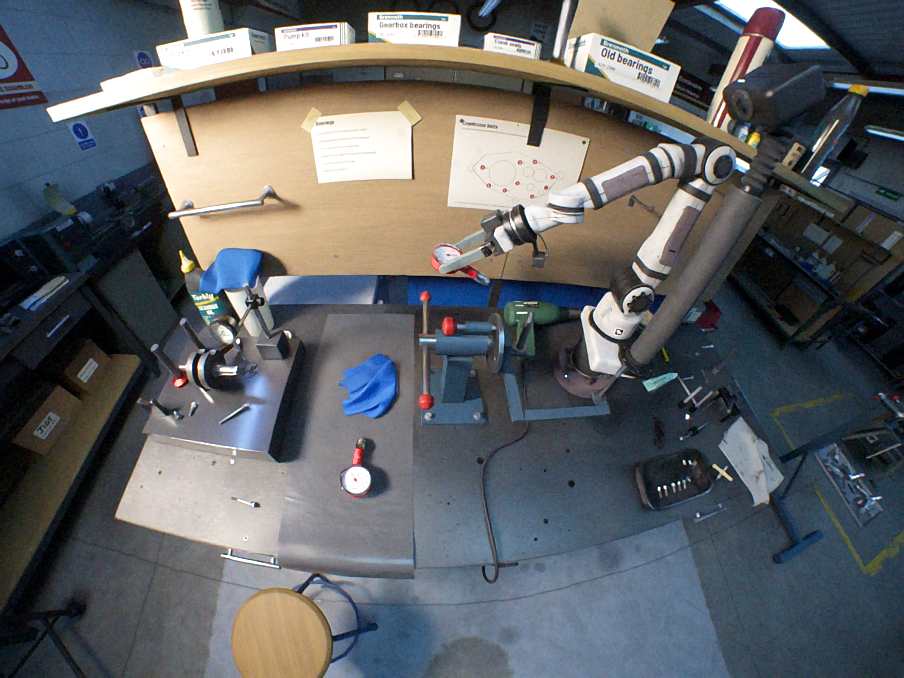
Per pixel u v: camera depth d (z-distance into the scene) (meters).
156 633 0.667
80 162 1.101
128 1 1.011
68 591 0.644
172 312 1.789
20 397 0.878
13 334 0.609
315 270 0.750
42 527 0.650
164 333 1.706
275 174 0.541
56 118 0.219
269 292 1.031
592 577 1.072
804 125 3.328
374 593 0.997
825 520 1.109
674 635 0.835
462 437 0.623
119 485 1.033
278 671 0.448
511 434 0.635
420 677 0.768
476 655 0.843
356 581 1.023
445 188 0.612
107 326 1.312
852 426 0.854
